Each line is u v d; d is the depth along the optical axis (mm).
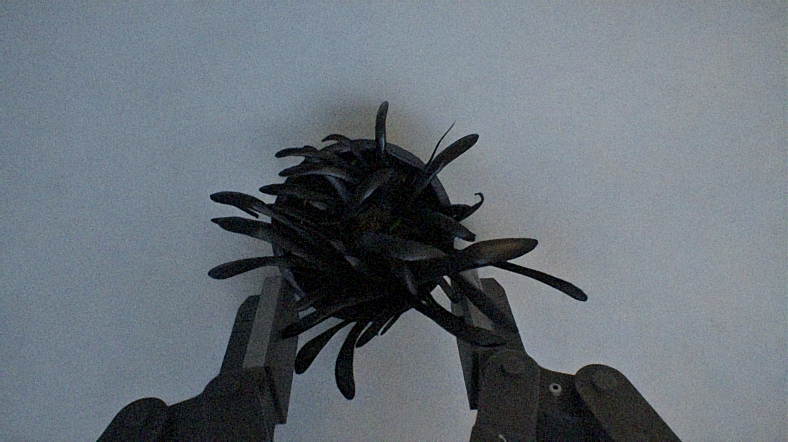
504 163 198
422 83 195
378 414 206
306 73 194
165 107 195
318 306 144
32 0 191
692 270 202
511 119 196
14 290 200
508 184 198
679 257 202
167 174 197
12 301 200
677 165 198
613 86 196
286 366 140
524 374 115
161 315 201
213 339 202
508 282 202
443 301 202
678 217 200
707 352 205
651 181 199
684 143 198
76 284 200
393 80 195
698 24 194
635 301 203
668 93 196
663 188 199
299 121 196
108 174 197
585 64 195
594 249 201
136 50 193
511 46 194
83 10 191
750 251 202
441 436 207
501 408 108
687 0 193
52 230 198
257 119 195
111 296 201
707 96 196
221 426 108
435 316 131
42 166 196
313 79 194
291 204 156
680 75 196
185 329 202
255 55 193
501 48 194
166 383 204
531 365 117
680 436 208
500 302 143
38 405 204
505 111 196
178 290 201
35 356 202
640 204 200
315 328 202
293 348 151
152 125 195
